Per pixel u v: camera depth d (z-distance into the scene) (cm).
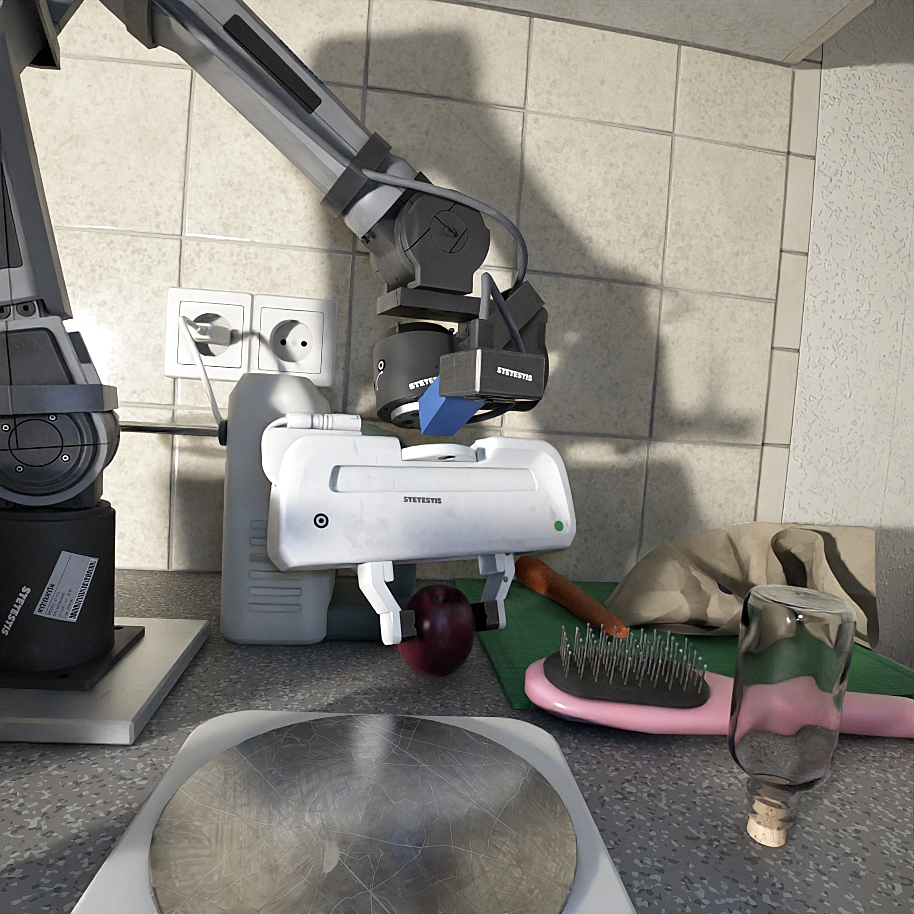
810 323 62.8
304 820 20.0
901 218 63.4
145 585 50.3
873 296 63.7
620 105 57.2
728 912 19.4
